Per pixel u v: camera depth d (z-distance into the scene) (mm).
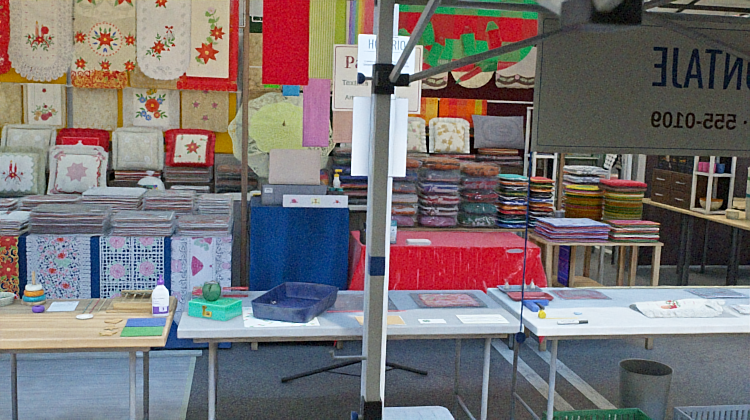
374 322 1645
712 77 1761
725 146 1786
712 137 1778
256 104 7012
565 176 6276
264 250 5137
